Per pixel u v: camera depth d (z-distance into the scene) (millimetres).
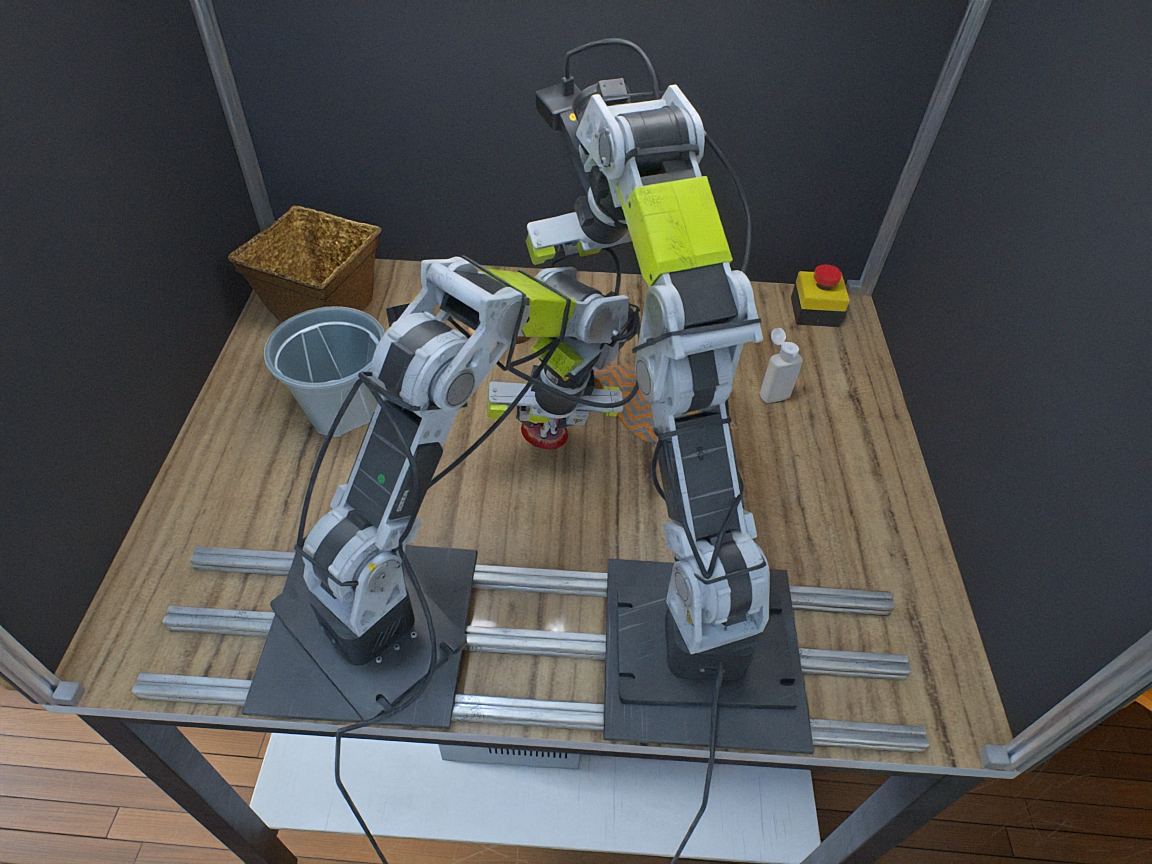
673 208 640
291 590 851
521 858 1491
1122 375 669
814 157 1117
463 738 791
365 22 1012
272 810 1317
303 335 1026
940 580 917
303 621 818
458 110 1094
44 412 767
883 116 1067
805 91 1047
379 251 1283
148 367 946
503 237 1248
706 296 634
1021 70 860
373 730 788
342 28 1020
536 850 1501
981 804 1584
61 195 771
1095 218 718
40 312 752
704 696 778
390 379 640
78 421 820
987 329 897
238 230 1165
